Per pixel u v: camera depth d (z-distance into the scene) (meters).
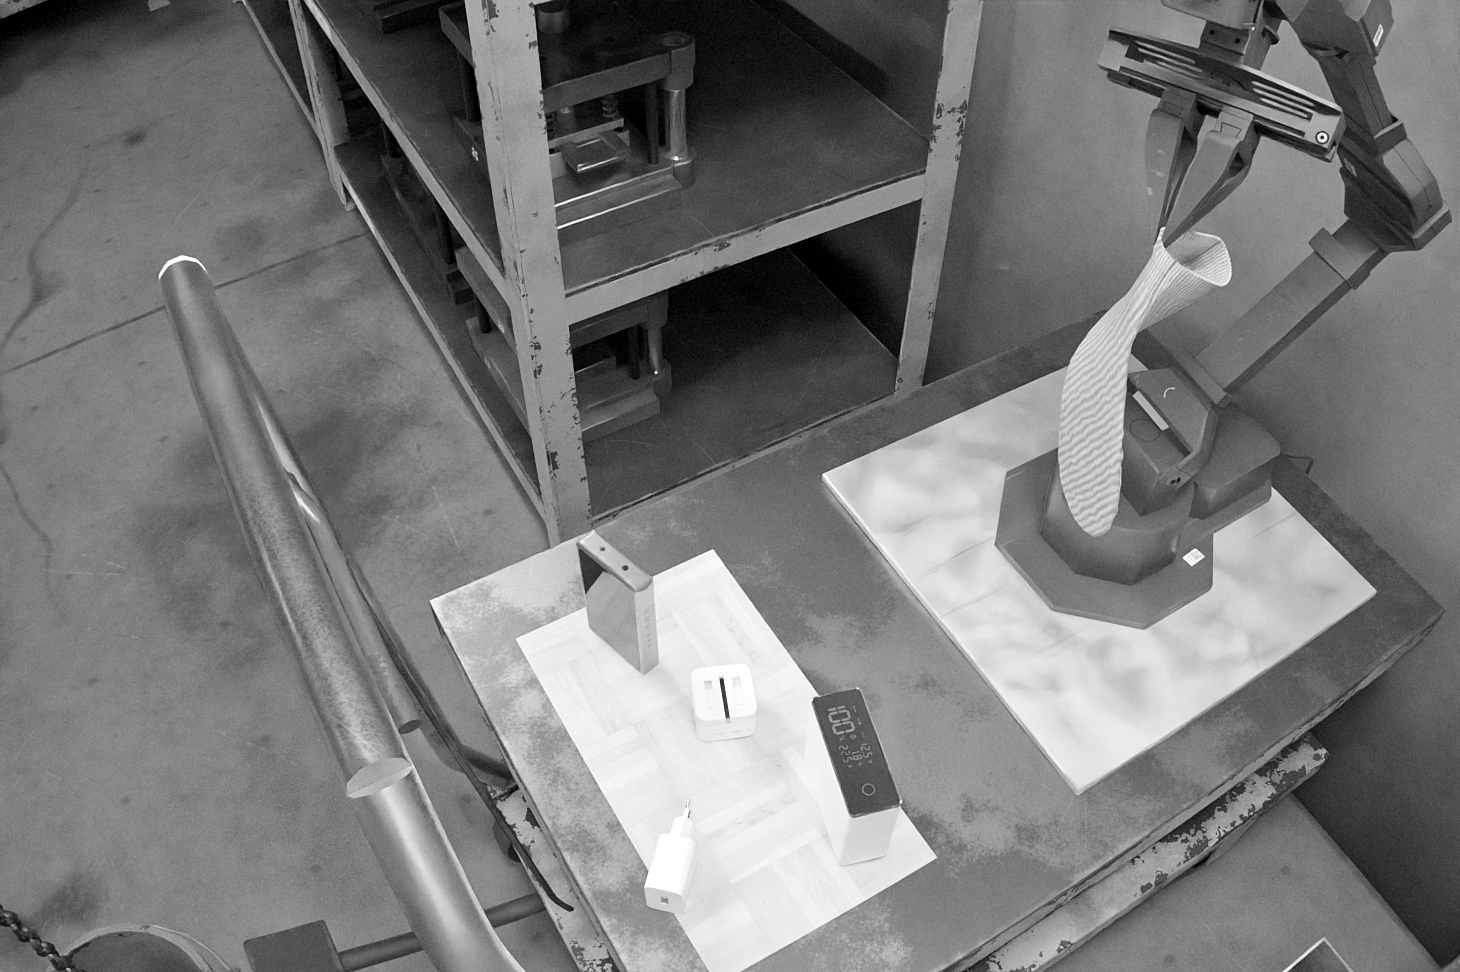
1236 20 0.571
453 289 1.891
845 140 1.534
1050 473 1.139
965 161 1.616
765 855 0.902
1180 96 0.666
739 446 1.720
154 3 2.884
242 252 2.192
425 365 1.991
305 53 2.051
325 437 1.881
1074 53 1.340
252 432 0.535
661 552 1.093
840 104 1.592
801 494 1.140
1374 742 1.319
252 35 2.766
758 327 1.886
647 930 0.862
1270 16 0.647
